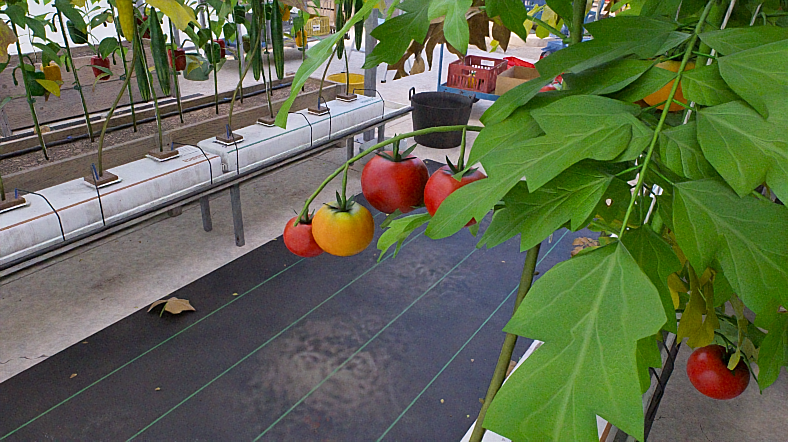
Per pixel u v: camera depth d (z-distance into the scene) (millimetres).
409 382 1585
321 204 2581
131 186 1751
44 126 3220
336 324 1802
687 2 899
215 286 1960
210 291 1932
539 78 321
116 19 2240
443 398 1537
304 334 1751
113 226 1677
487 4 333
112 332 1719
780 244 224
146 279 1984
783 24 942
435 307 1907
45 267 2028
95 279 1971
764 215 225
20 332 1705
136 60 1842
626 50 300
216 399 1497
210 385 1541
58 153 2135
